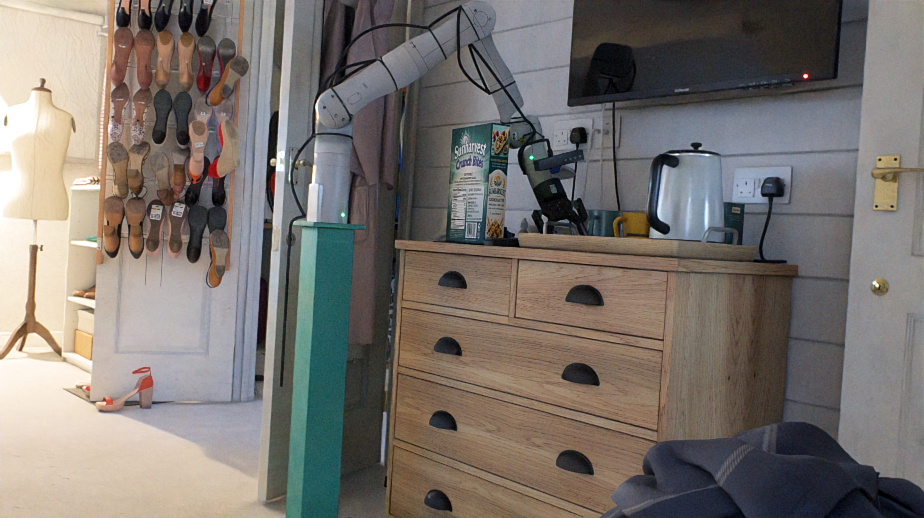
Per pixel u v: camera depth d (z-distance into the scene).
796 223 1.933
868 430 1.621
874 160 1.629
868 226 1.633
